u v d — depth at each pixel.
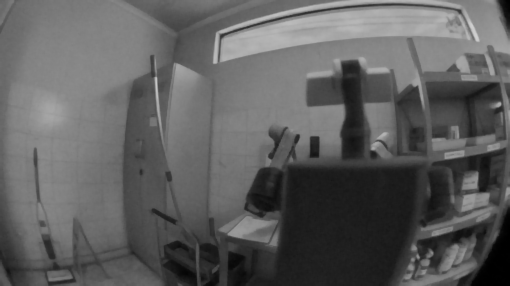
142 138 1.346
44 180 0.795
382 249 0.096
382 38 0.928
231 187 1.419
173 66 1.262
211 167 1.557
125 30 1.529
